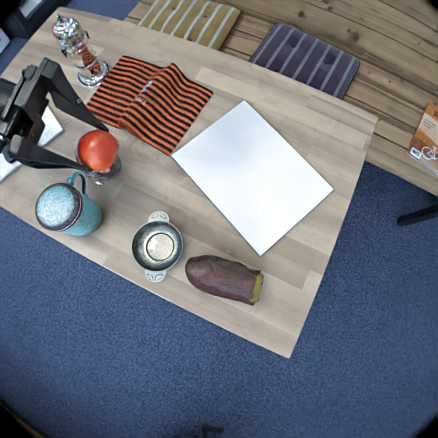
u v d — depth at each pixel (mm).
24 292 1181
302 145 552
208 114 567
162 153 546
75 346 1132
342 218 517
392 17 749
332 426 1060
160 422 1064
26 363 1106
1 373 1087
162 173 536
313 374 1115
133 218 515
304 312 478
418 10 671
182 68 594
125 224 512
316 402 1086
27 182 531
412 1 654
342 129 562
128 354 1129
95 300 1180
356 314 1173
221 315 476
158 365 1121
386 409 1072
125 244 503
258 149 543
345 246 1244
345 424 1061
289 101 576
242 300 444
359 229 1262
